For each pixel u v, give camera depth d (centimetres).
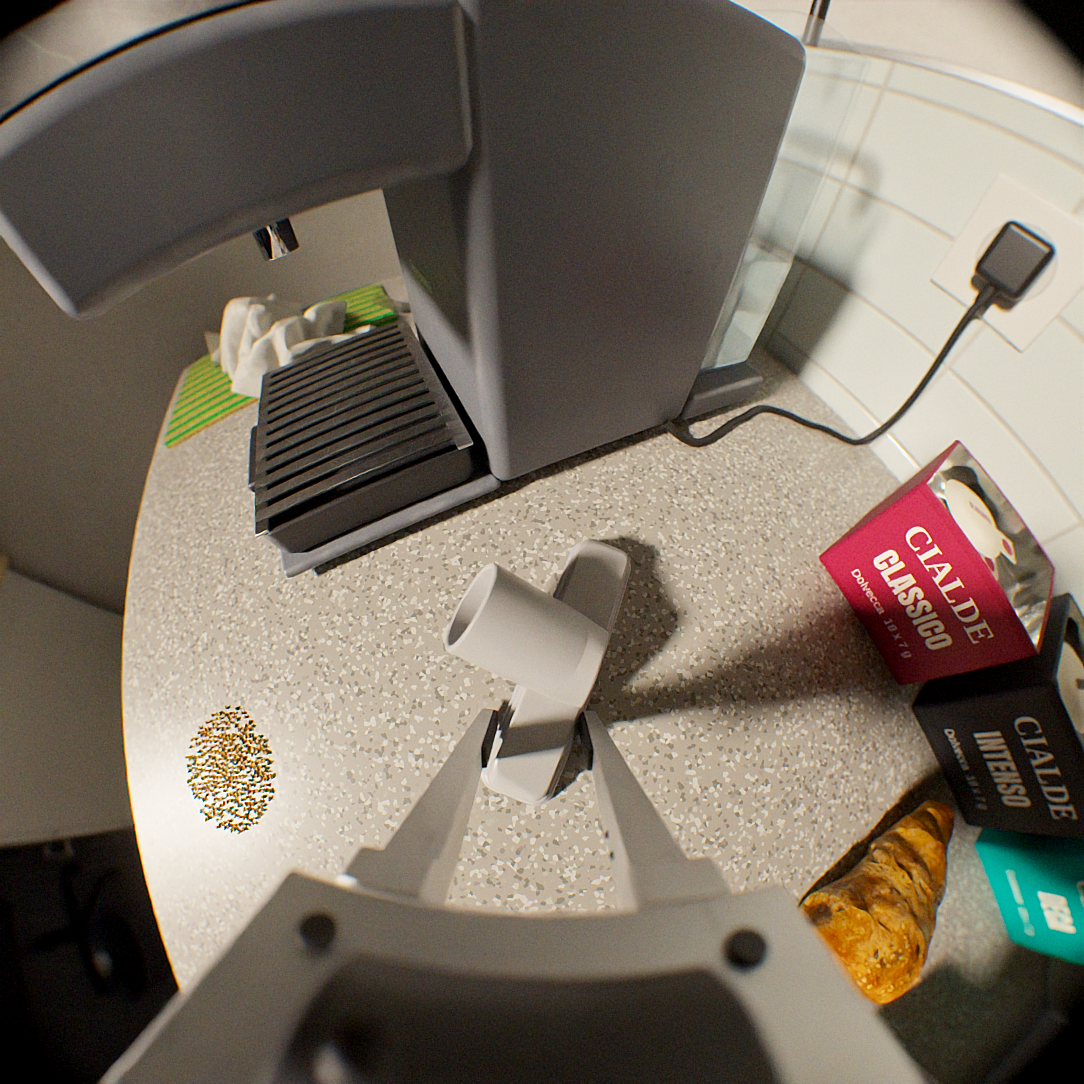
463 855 11.8
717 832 11.8
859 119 10.1
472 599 14.0
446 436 16.6
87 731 46.8
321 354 21.3
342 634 16.5
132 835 63.7
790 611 16.6
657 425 21.3
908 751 12.1
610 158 7.0
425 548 18.8
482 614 10.7
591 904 10.6
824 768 12.5
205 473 22.2
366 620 16.8
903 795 11.0
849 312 19.8
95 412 38.3
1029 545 9.4
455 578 17.9
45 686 40.3
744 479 20.9
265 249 9.9
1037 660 7.1
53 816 28.9
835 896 8.1
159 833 10.4
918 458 19.4
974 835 8.6
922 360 16.1
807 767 12.7
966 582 9.4
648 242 10.0
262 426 17.8
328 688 15.2
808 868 10.2
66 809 32.4
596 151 6.8
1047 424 9.3
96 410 38.3
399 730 14.4
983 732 8.8
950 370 14.4
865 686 14.2
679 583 17.6
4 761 24.4
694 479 20.8
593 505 19.9
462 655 11.3
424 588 17.7
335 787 12.9
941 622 10.9
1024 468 11.5
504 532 19.2
